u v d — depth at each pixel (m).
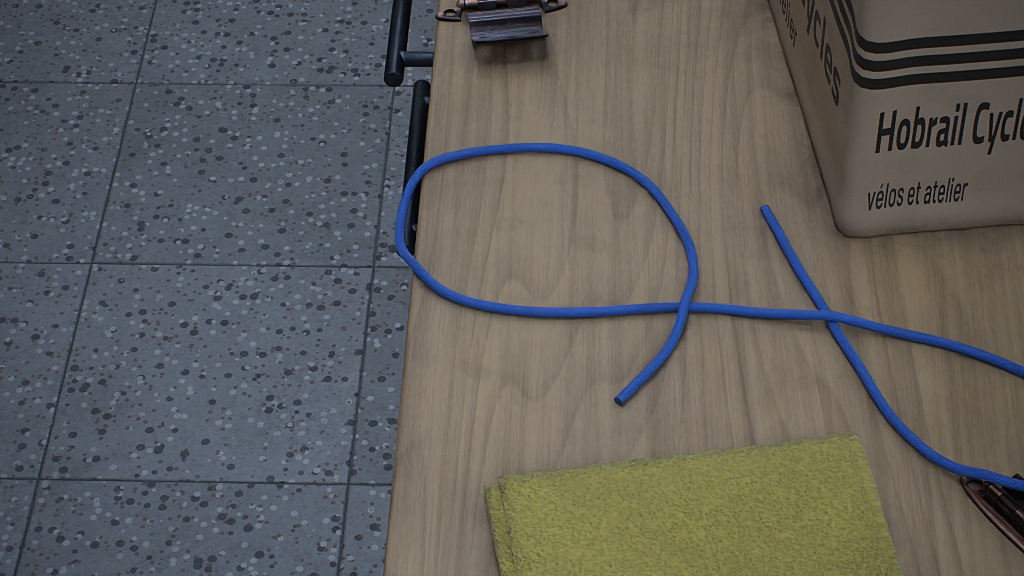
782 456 0.927
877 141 0.998
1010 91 0.987
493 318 1.007
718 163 1.080
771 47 1.143
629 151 1.087
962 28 0.959
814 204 1.058
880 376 0.978
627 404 0.969
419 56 1.347
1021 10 0.956
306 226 2.406
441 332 1.002
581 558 0.892
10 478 2.160
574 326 1.003
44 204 2.439
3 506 2.133
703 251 1.036
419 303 1.015
